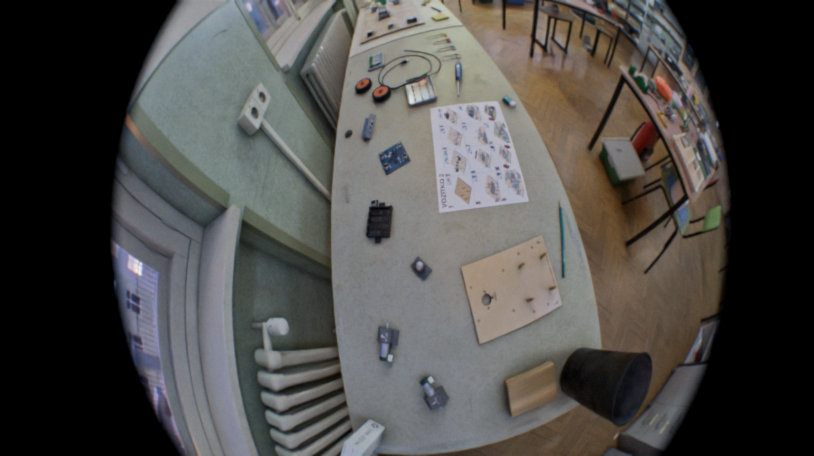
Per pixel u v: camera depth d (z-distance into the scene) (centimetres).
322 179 92.4
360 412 34.7
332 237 49.6
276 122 59.2
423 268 41.1
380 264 45.0
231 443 15.2
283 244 58.9
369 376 37.4
